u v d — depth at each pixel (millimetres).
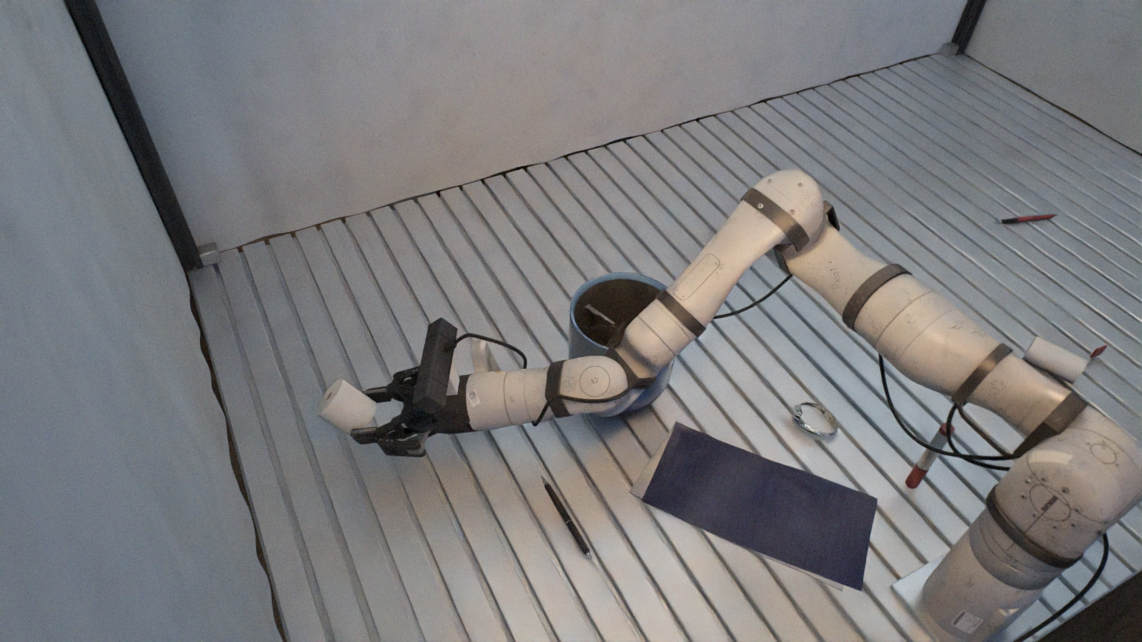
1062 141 1709
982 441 1139
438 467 1082
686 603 956
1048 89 1821
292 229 1423
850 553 1006
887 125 1741
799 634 933
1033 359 1228
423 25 1284
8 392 324
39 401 355
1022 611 886
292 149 1318
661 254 1409
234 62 1179
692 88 1666
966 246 1449
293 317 1290
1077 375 1195
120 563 399
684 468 1087
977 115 1775
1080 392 1210
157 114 1175
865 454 1125
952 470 1111
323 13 1192
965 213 1519
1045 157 1663
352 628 923
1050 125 1754
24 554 296
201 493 728
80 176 688
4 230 408
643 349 937
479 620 934
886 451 1122
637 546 1007
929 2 1848
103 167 814
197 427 830
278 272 1365
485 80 1410
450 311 1310
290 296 1310
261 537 1002
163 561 476
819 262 954
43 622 289
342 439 1124
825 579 981
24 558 294
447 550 996
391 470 1090
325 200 1419
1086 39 1710
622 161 1611
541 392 951
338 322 1269
